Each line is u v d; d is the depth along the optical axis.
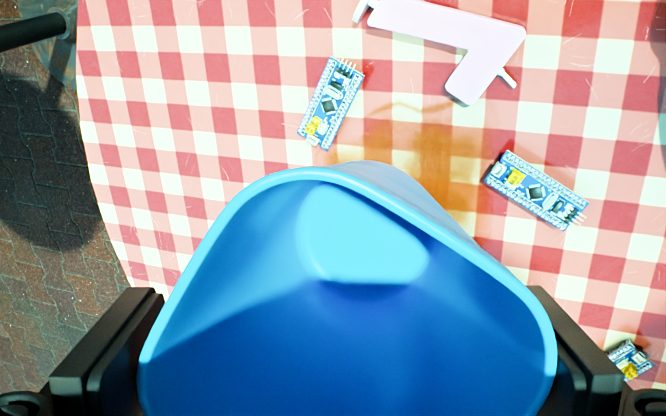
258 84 0.351
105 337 0.096
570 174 0.308
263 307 0.157
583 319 0.346
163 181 0.417
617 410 0.085
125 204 0.442
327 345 0.164
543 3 0.273
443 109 0.316
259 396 0.130
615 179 0.300
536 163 0.312
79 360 0.088
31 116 1.919
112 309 0.107
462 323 0.138
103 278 2.188
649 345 0.338
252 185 0.090
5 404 0.082
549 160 0.308
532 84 0.293
